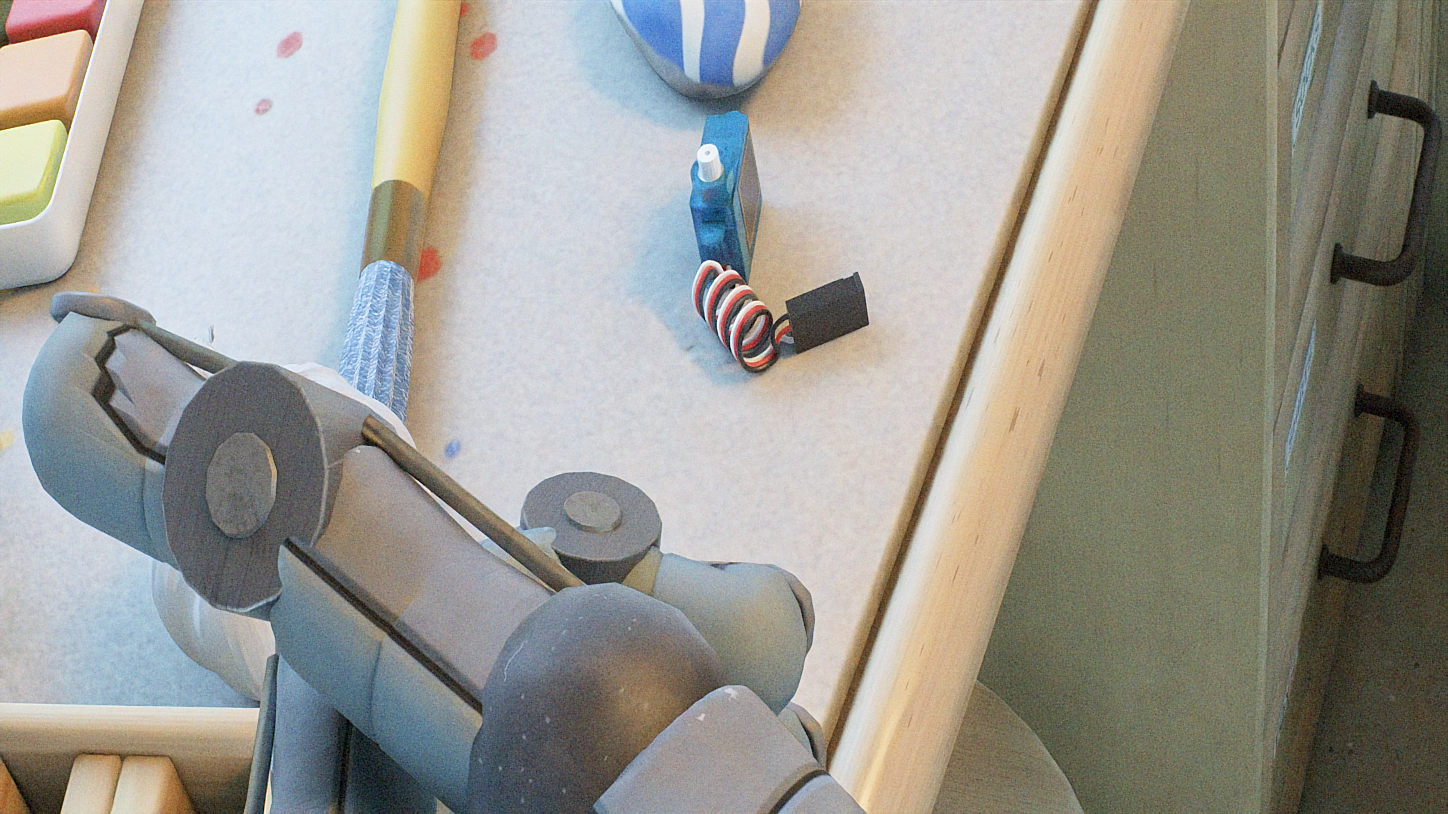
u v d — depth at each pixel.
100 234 0.461
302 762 0.216
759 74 0.435
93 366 0.219
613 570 0.250
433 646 0.199
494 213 0.440
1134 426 0.843
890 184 0.424
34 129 0.463
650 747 0.188
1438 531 1.332
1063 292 0.405
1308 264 0.858
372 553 0.204
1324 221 0.902
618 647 0.192
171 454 0.211
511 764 0.192
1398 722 1.261
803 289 0.412
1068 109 0.428
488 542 0.247
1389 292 1.254
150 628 0.395
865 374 0.398
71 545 0.411
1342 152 0.924
